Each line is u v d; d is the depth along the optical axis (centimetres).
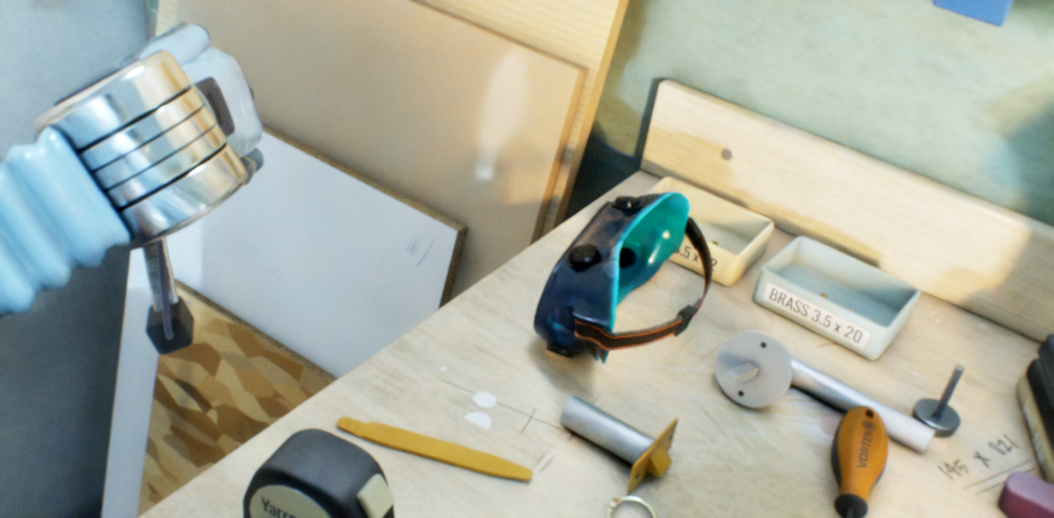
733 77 90.0
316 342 111.9
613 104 98.3
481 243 99.3
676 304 79.9
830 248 83.7
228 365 118.6
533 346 73.2
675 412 69.5
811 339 78.5
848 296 83.4
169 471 128.9
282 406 115.2
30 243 40.7
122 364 131.2
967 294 83.9
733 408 70.6
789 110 88.3
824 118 86.8
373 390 67.2
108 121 41.9
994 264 81.6
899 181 83.3
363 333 107.9
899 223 84.8
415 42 98.2
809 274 85.3
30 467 151.6
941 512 65.1
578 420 65.2
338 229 106.5
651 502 62.3
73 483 160.7
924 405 72.1
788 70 86.9
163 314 49.5
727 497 63.6
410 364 69.8
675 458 65.8
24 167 40.6
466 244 100.3
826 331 78.4
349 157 105.8
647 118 96.7
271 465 51.8
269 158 109.4
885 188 84.2
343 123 105.2
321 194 106.6
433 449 63.0
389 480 61.0
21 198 40.7
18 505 152.7
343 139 105.7
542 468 63.5
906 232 84.7
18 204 40.6
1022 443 71.7
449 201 100.3
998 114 78.7
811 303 78.2
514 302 77.3
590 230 73.6
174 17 117.4
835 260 83.8
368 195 103.3
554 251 83.8
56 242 41.5
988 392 76.0
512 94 93.7
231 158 45.7
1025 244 79.6
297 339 113.4
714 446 67.2
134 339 128.8
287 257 111.3
